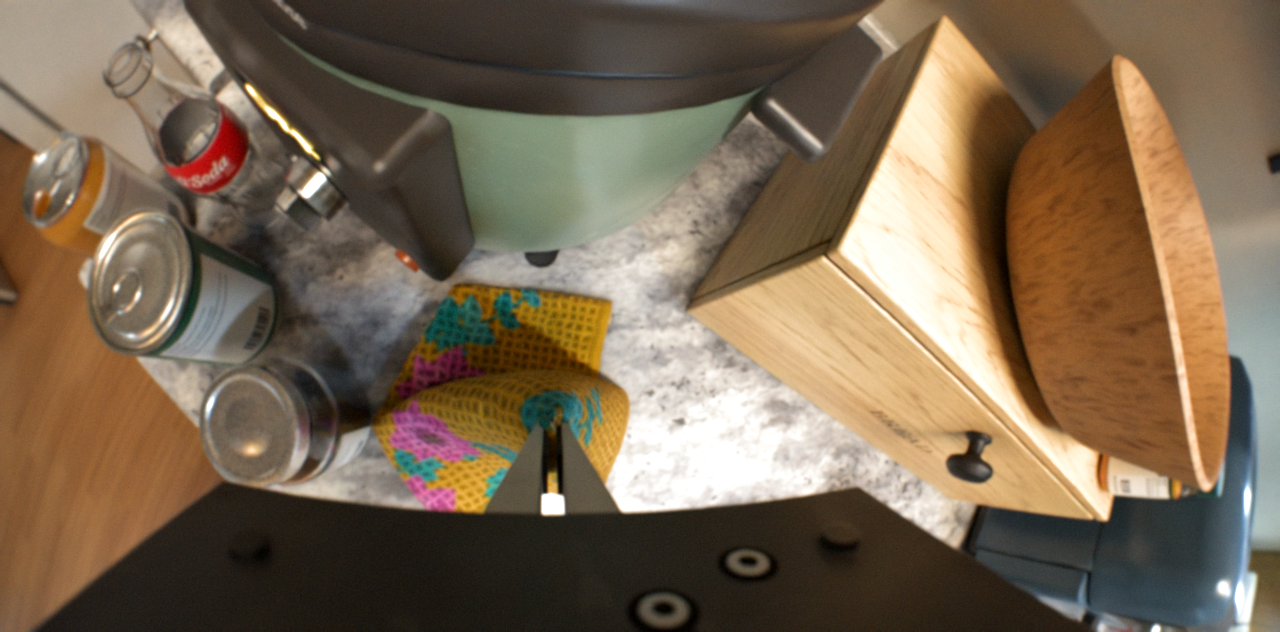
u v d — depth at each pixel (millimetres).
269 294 207
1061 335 193
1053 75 353
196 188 145
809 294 240
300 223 162
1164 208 284
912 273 213
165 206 157
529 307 296
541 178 175
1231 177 297
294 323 226
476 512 57
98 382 495
